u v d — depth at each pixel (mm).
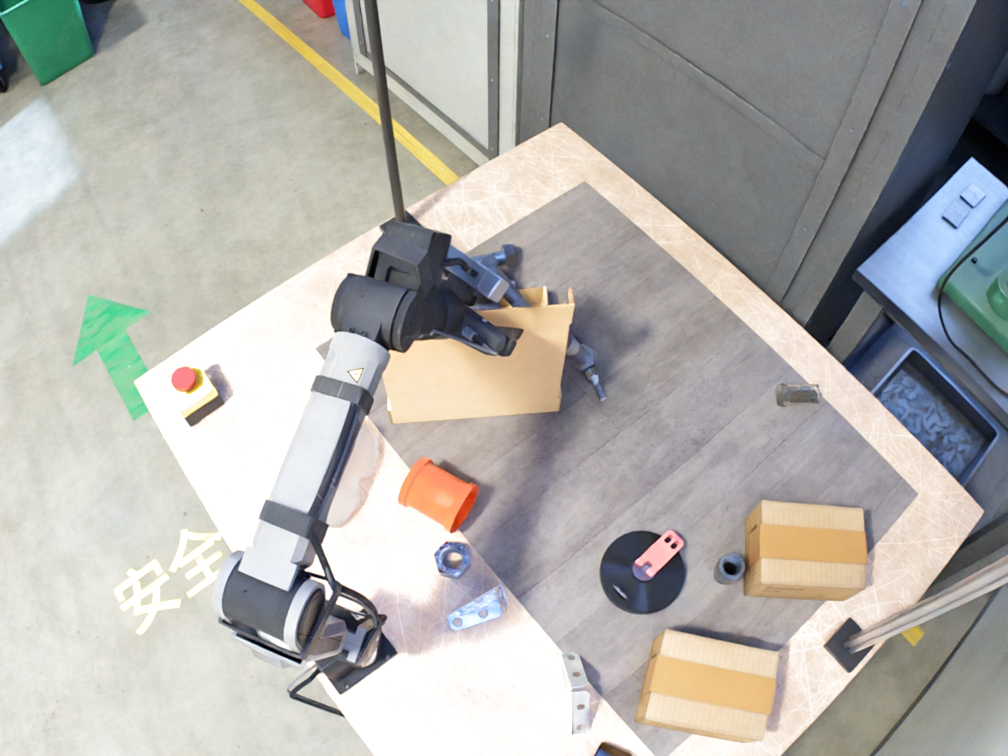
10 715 1503
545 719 937
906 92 994
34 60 2559
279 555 597
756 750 909
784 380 1190
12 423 1912
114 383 1983
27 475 1834
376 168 2382
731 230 1542
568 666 949
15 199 2358
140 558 1738
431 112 2336
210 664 1617
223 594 590
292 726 1555
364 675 957
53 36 2546
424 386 1051
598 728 930
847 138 1140
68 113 2588
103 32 2872
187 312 2103
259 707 1573
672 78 1407
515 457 1121
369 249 1313
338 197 2320
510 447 1129
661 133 1538
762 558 965
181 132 2492
